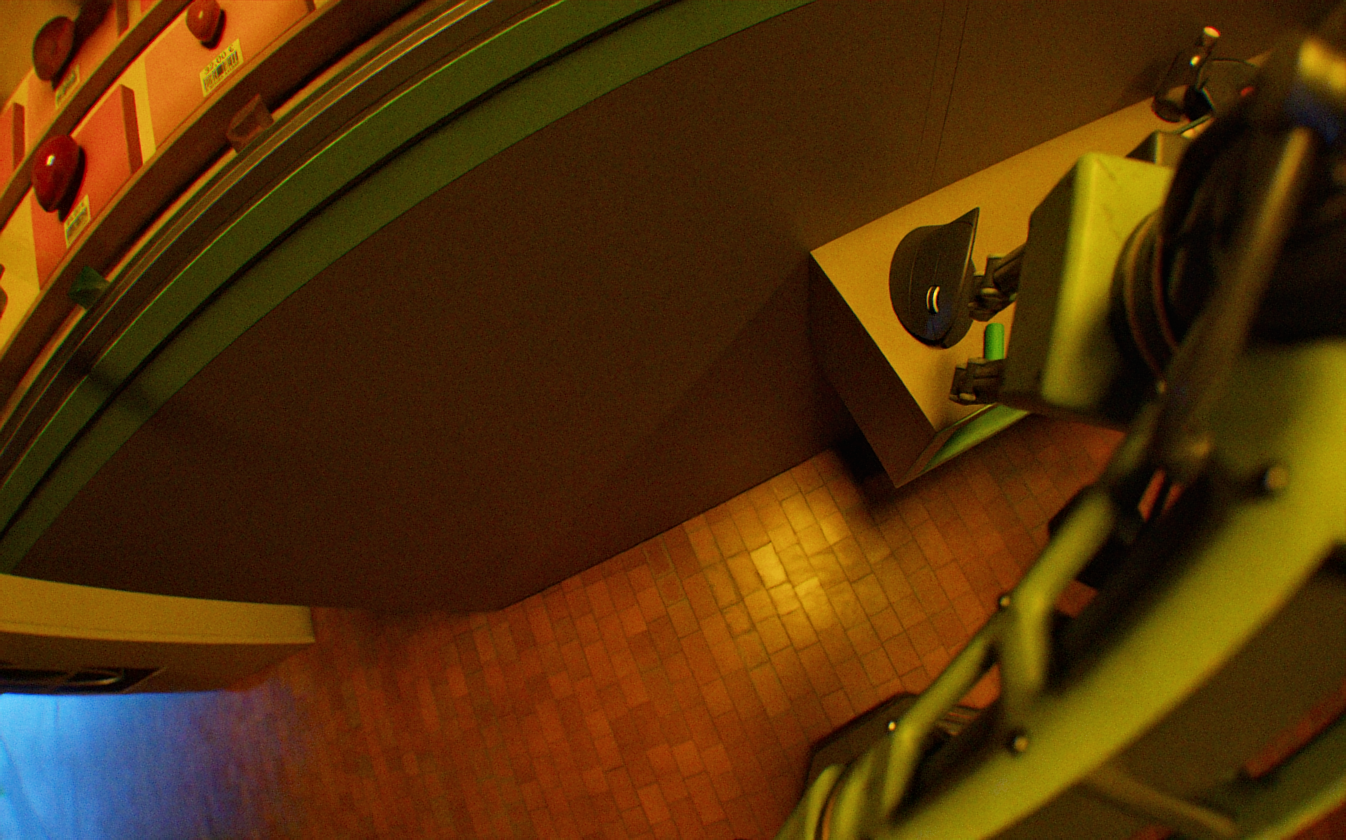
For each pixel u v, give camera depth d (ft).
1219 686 0.188
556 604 3.637
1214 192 0.246
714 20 0.727
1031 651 0.295
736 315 1.547
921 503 3.285
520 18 0.612
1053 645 0.309
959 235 1.089
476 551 2.377
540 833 3.079
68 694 2.653
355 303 0.905
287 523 1.436
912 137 1.148
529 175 0.849
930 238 1.183
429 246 0.880
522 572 3.027
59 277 0.686
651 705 3.243
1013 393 0.515
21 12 0.618
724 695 3.164
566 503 2.320
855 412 1.795
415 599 2.640
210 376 0.854
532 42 0.647
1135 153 0.438
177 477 1.022
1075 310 0.404
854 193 1.259
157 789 3.897
